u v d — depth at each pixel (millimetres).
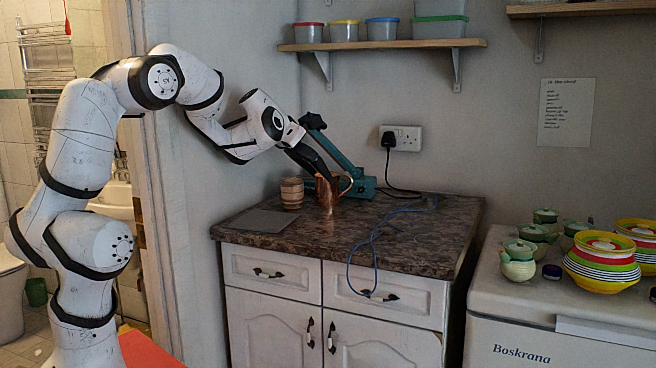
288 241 1201
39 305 2668
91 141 800
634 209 1363
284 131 1303
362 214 1393
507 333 1028
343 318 1203
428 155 1595
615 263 969
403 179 1655
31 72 2266
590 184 1399
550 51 1357
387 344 1166
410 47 1347
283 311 1285
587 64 1325
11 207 2779
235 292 1345
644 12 1169
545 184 1455
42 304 2679
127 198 2103
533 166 1457
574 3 1134
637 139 1316
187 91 988
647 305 953
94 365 838
